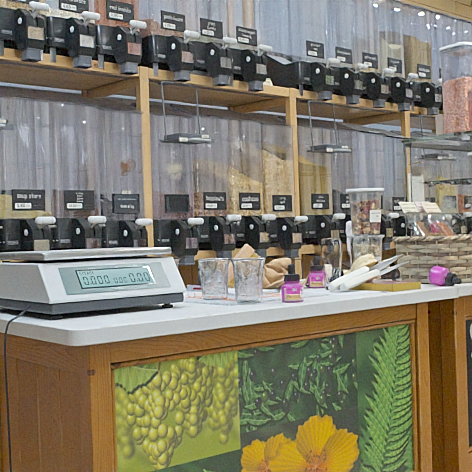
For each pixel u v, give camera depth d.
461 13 5.462
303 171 3.903
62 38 2.995
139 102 3.275
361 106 4.254
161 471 1.561
